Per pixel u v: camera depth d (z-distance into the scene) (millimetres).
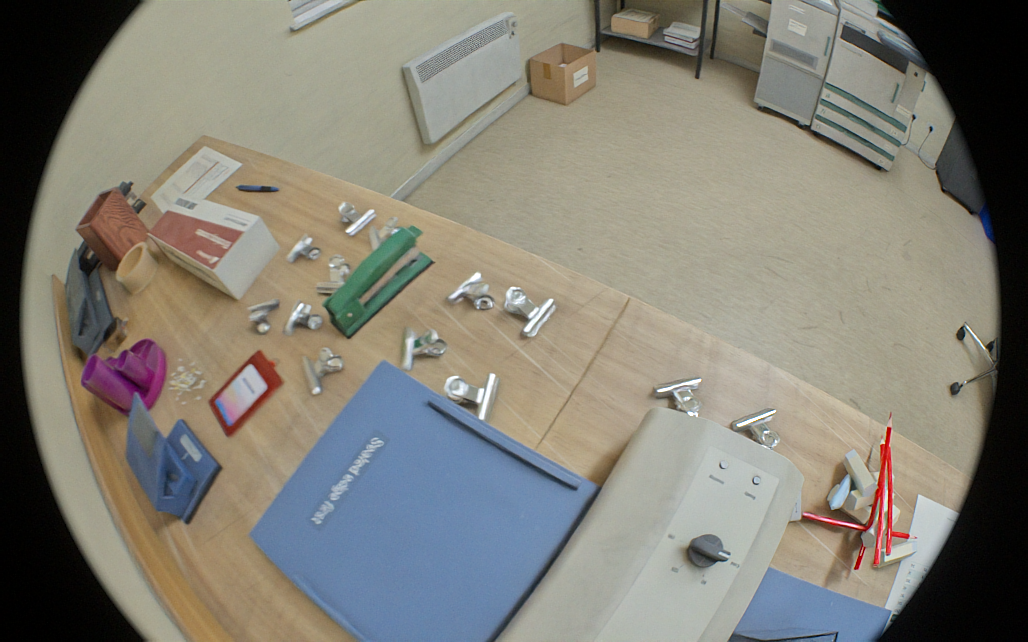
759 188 1831
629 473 323
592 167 1975
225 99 1008
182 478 386
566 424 442
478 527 351
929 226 1629
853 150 1903
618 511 304
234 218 576
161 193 830
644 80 2451
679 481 299
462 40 1666
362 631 297
